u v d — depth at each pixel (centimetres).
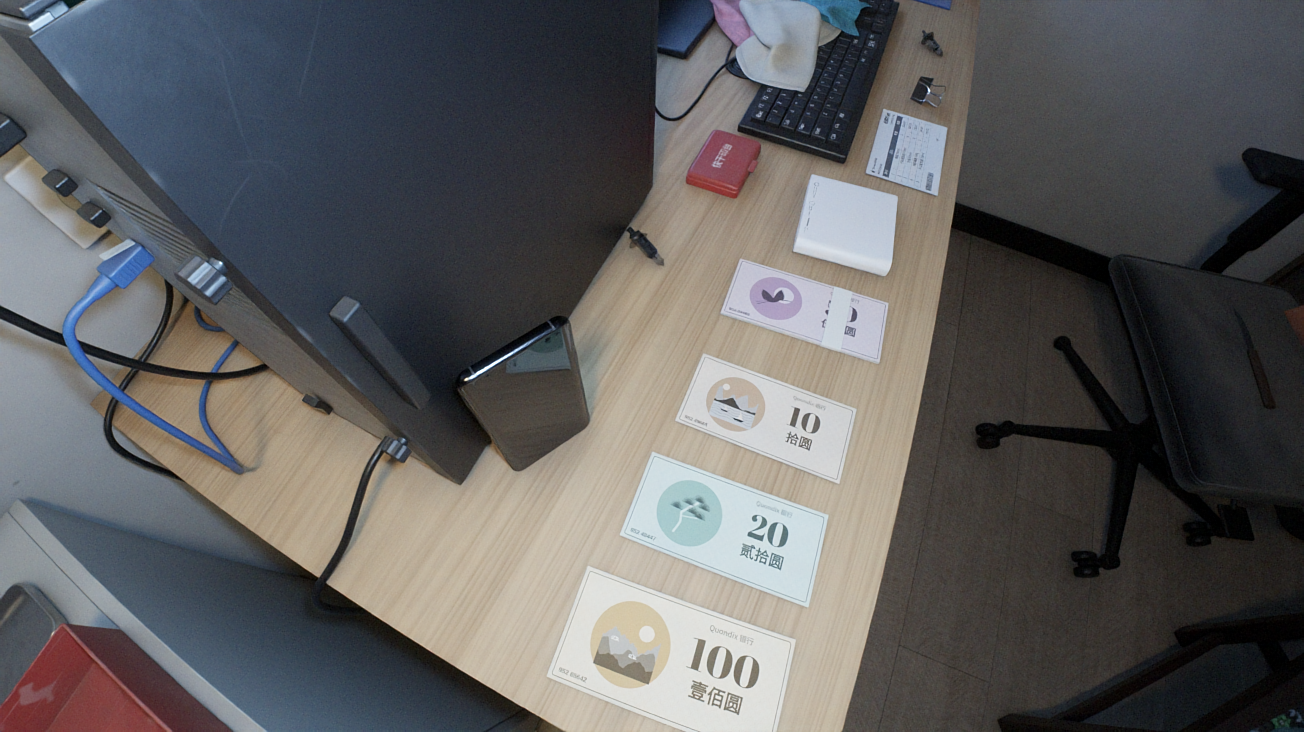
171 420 42.2
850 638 34.2
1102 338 134.9
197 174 13.8
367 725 40.9
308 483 39.7
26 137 17.7
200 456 40.6
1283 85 89.4
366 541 37.5
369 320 21.5
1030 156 128.9
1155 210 122.9
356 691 47.0
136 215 19.4
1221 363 78.7
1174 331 82.3
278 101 15.3
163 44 11.7
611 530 38.1
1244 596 98.5
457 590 35.8
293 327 19.3
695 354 45.9
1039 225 142.5
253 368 39.3
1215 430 72.3
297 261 18.3
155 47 11.5
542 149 31.4
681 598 35.7
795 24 67.2
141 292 44.8
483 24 22.4
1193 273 90.0
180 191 13.5
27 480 39.5
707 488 39.7
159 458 40.4
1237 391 75.4
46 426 40.0
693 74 68.5
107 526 46.8
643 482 39.9
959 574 104.3
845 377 44.7
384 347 23.1
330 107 17.1
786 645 33.9
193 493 57.3
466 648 33.9
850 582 36.1
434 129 22.3
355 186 19.5
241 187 15.2
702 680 32.9
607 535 37.9
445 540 37.6
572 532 38.0
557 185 34.9
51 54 9.6
